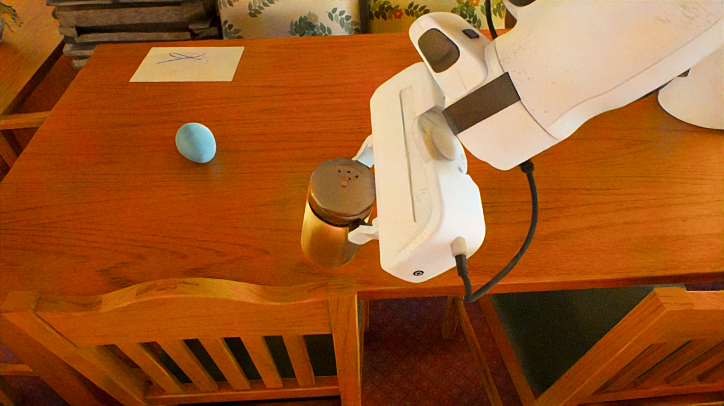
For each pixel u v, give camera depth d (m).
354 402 0.786
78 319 0.513
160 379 0.691
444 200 0.342
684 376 0.702
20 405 1.273
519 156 0.349
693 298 0.493
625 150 0.810
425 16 0.344
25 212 0.734
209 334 0.559
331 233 0.456
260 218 0.716
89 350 0.597
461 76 0.338
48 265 0.660
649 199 0.727
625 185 0.750
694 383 0.737
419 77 0.430
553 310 0.915
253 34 1.422
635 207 0.716
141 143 0.851
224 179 0.779
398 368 1.326
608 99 0.305
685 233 0.677
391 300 1.483
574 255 0.654
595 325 0.889
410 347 1.370
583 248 0.662
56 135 0.873
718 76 0.804
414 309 1.459
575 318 0.898
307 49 1.086
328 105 0.925
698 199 0.725
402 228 0.373
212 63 1.048
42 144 0.854
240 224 0.708
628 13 0.274
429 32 0.344
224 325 0.542
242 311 0.516
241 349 0.874
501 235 0.682
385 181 0.411
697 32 0.269
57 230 0.706
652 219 0.698
